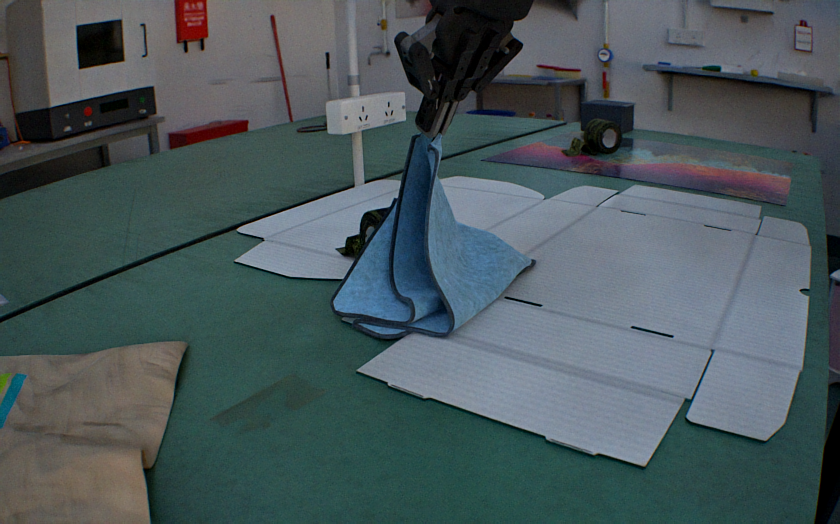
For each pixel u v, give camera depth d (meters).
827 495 0.543
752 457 0.315
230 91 3.654
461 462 0.338
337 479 0.326
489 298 0.518
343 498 0.311
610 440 0.342
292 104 4.118
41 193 1.148
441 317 0.499
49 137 2.201
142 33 2.398
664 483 0.306
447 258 0.526
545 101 3.539
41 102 2.170
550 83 3.050
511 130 1.498
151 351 0.437
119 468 0.275
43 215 0.950
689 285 0.550
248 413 0.388
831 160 2.635
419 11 3.803
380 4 3.966
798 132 2.703
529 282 0.571
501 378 0.415
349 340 0.482
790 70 2.614
